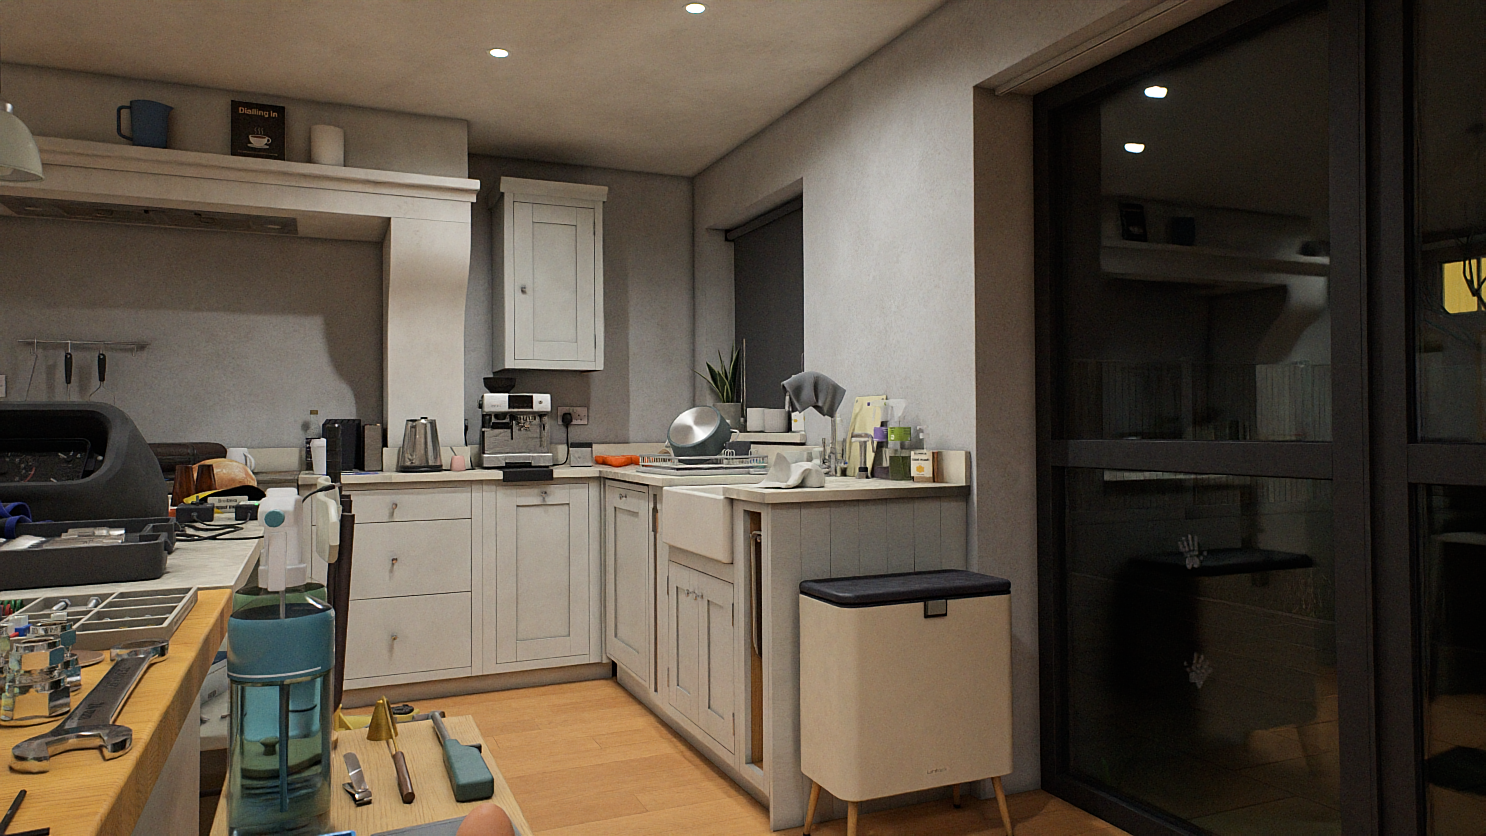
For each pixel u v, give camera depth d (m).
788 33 3.215
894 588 2.492
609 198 4.858
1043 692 2.916
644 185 4.933
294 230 4.131
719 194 4.697
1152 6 2.345
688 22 3.123
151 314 4.063
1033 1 2.630
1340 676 2.075
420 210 3.941
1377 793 2.010
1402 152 1.973
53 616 0.835
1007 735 2.557
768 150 4.181
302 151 3.844
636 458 4.550
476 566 3.989
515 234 4.321
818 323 3.761
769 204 4.359
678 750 3.291
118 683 0.659
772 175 4.144
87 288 3.977
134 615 0.907
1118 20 2.422
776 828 2.632
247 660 0.722
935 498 2.856
